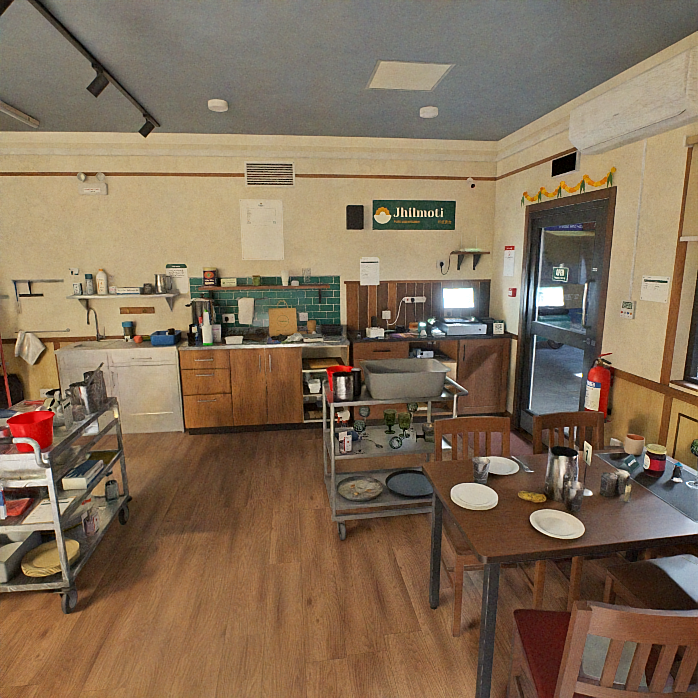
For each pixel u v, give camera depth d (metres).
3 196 4.288
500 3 2.154
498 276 4.895
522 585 2.364
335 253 4.796
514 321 4.575
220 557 2.611
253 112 3.782
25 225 4.362
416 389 2.756
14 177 4.270
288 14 2.248
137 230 4.503
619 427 3.118
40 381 4.657
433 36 2.487
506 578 2.419
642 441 2.145
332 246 4.778
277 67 2.886
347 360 4.424
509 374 4.718
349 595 2.309
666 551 2.614
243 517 3.020
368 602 2.260
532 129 4.090
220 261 4.663
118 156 4.353
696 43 2.398
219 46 2.583
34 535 2.361
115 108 3.617
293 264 4.763
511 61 2.809
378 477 3.165
